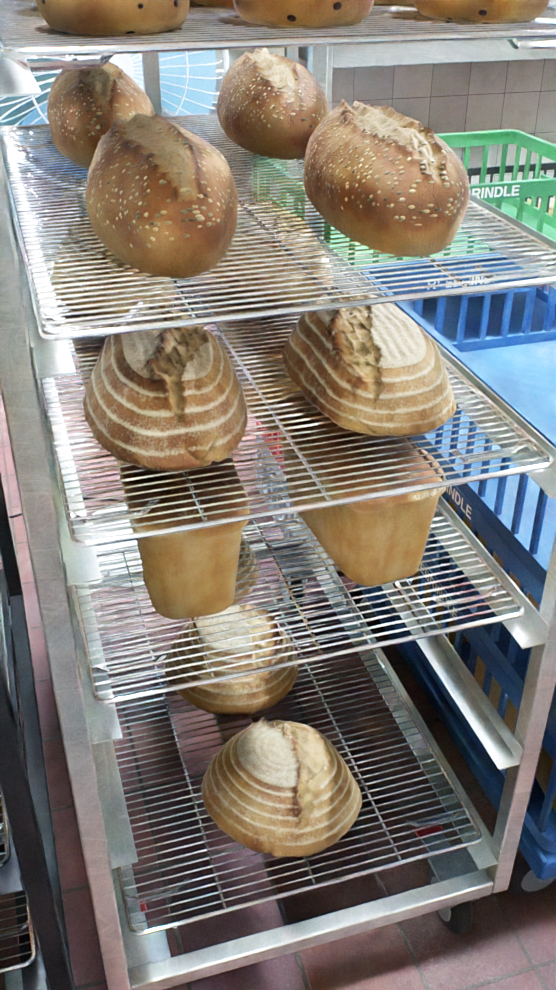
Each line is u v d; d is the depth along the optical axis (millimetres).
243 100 1093
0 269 606
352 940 1295
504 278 762
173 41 603
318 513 1047
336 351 905
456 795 1235
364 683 1720
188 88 1545
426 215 771
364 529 959
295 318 1263
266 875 1382
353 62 2779
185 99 1553
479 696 1146
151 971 1095
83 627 958
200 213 720
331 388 912
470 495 1256
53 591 752
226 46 601
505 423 977
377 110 876
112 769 1062
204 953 1114
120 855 966
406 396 876
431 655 1222
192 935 1301
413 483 945
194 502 893
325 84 1375
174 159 730
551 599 946
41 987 1035
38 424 672
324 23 656
